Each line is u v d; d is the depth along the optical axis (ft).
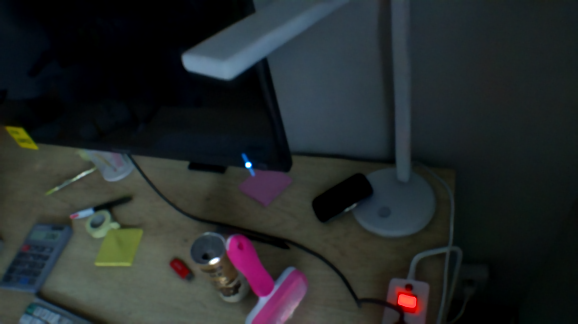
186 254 2.305
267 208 2.467
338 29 2.096
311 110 2.567
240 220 2.431
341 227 2.290
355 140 2.657
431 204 2.243
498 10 1.787
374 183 2.414
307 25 0.985
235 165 1.725
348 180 2.395
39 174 3.048
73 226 2.588
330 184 2.530
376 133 2.562
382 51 2.122
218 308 2.034
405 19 1.641
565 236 2.617
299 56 2.288
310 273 2.110
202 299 2.083
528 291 3.438
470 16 1.848
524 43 1.863
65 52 1.535
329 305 1.966
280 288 1.852
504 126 2.250
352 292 1.960
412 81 2.207
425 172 2.483
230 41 0.868
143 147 1.825
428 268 2.026
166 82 1.495
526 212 2.716
